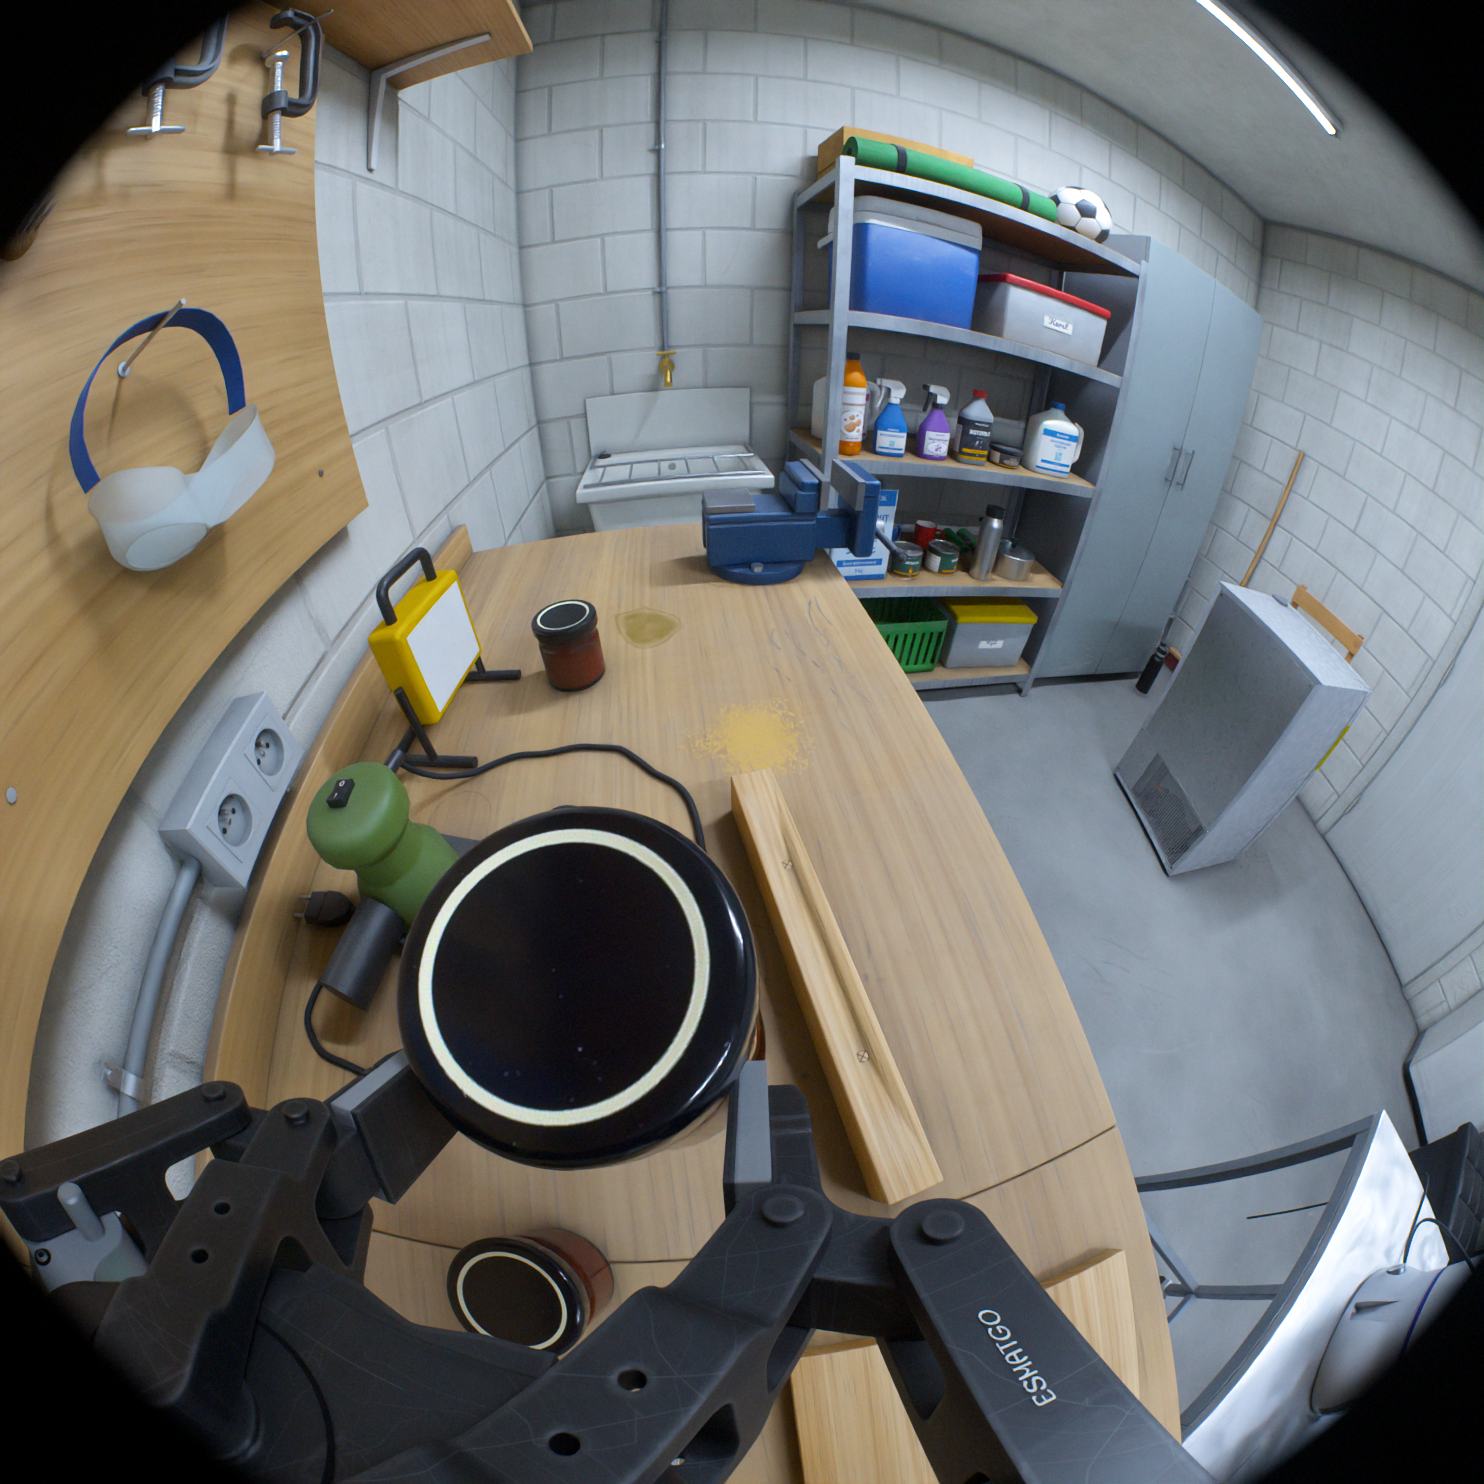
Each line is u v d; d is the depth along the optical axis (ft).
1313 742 2.862
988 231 3.109
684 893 0.291
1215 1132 2.368
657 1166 0.789
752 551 2.333
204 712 0.840
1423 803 2.564
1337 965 3.075
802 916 1.059
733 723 1.687
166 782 0.686
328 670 1.458
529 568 2.558
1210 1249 1.563
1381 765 3.338
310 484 1.123
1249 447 4.697
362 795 0.914
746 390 4.607
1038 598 6.061
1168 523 4.808
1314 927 3.526
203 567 0.719
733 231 3.352
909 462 4.050
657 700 1.769
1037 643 6.249
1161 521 4.785
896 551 2.218
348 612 1.585
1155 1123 2.622
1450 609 1.866
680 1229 0.694
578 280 3.482
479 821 1.387
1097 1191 0.659
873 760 1.578
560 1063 0.226
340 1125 0.169
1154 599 5.695
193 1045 0.570
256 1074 0.703
